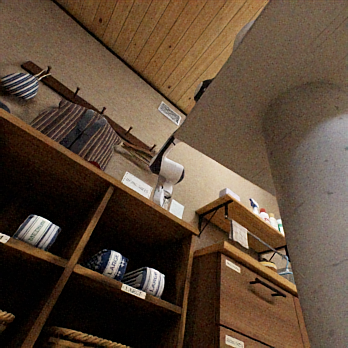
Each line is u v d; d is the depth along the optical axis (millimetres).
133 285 620
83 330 759
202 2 1492
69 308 763
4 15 1266
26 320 491
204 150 453
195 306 673
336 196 181
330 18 269
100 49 1734
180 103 2064
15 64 1146
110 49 1813
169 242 873
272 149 301
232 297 650
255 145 420
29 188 771
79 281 545
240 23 1536
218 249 726
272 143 305
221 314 592
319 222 180
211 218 1395
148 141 1548
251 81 336
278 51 302
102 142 1148
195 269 771
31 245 460
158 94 1983
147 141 1540
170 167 1002
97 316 805
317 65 306
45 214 862
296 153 244
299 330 783
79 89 1233
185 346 619
